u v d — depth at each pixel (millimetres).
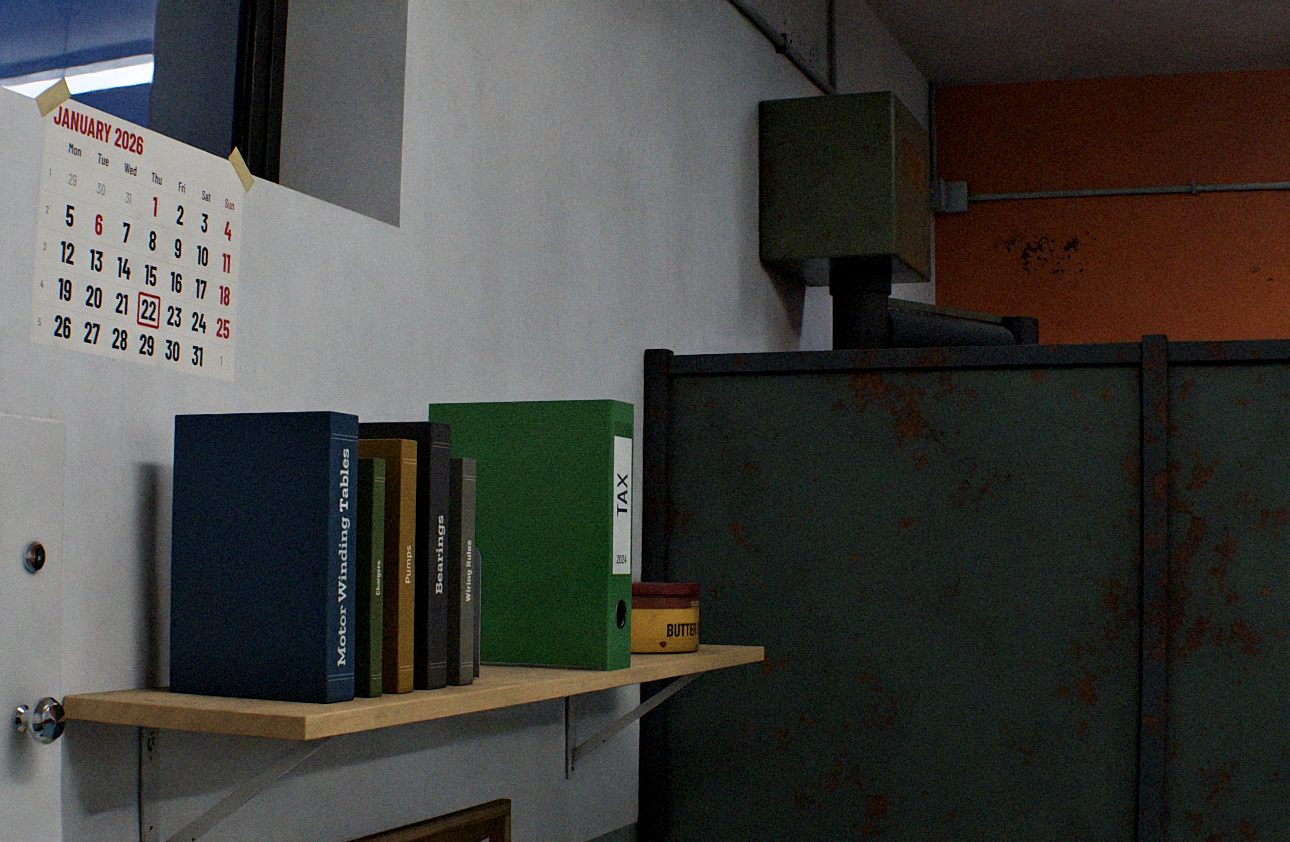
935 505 2492
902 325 3336
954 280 4824
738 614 2593
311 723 1294
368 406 1872
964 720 2453
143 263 1494
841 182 3182
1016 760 2420
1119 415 2399
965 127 4839
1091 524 2404
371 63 1972
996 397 2468
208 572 1442
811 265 3271
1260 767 2288
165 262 1525
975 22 4249
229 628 1431
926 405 2507
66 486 1394
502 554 1914
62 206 1387
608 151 2537
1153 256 4615
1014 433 2455
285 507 1417
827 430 2561
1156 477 2358
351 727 1350
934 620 2480
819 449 2563
